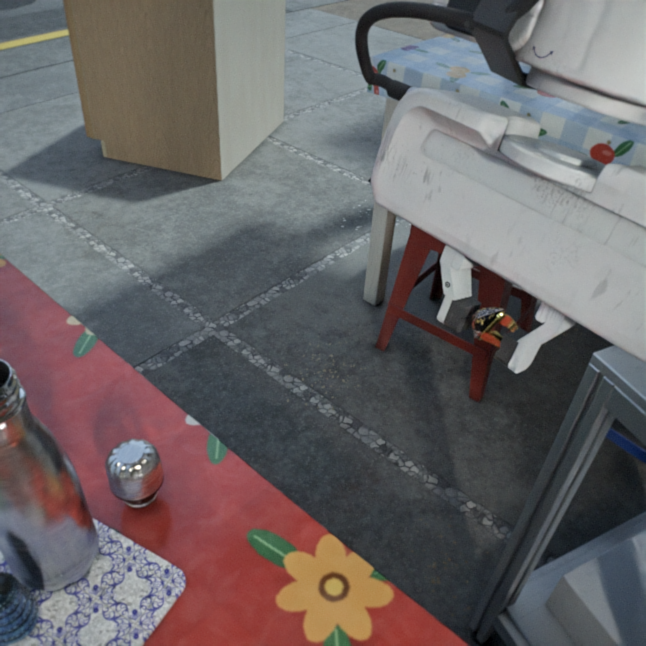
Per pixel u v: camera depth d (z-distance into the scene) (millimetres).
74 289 1922
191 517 502
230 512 508
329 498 1387
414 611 451
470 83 1364
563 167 277
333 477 1432
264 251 2136
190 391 1616
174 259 2073
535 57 263
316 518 1346
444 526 1346
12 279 733
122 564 463
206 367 1688
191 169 2531
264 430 1529
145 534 488
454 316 356
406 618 446
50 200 2336
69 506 403
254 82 2581
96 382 612
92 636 420
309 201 2420
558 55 254
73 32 2322
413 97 331
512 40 272
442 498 1402
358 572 473
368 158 2747
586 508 1396
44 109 3019
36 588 431
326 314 1889
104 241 2136
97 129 2561
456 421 1583
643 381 676
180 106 2371
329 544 490
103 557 466
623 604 962
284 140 2850
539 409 1628
